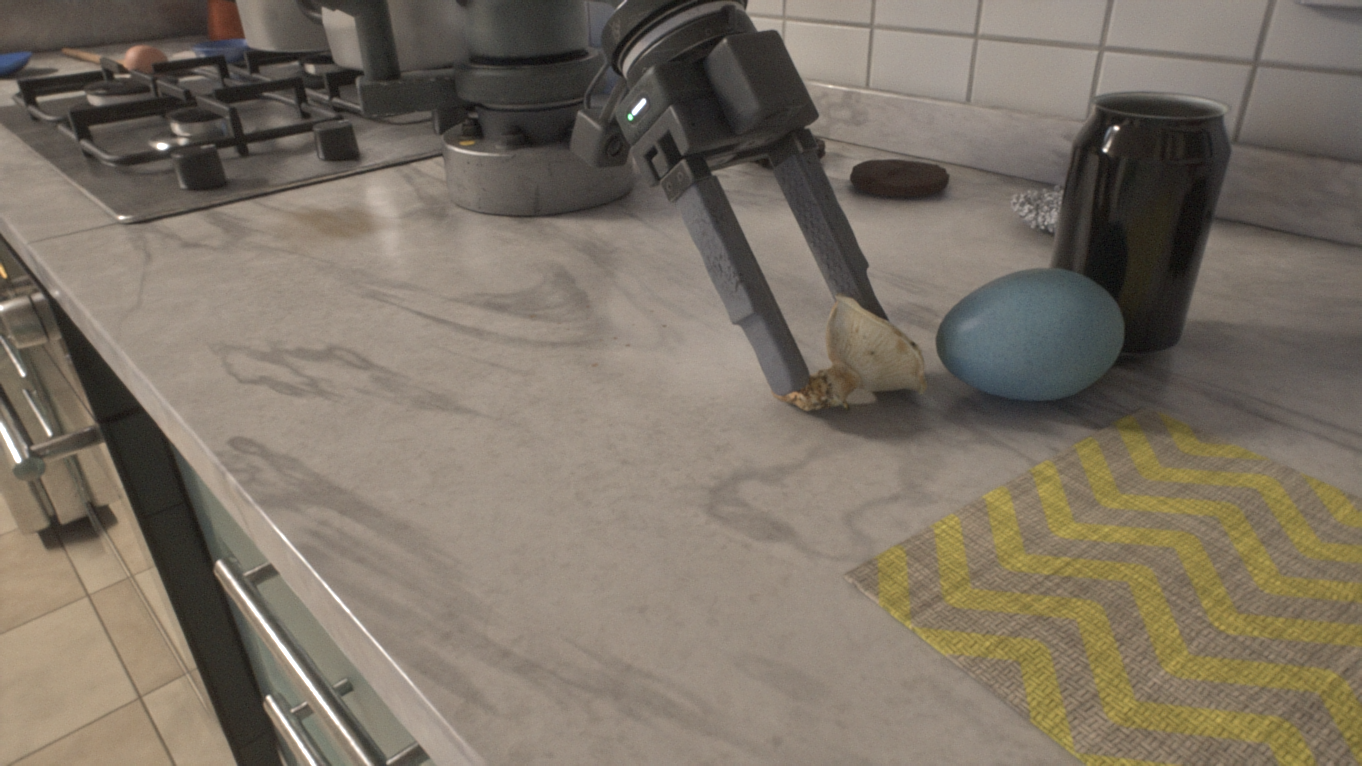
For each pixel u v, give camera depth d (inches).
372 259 22.91
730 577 11.97
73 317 22.29
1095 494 13.27
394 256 23.06
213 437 15.46
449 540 12.81
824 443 14.78
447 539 12.83
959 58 28.14
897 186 25.78
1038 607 11.24
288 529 13.14
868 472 14.02
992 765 9.31
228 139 31.48
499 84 24.49
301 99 36.56
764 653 10.76
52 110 39.84
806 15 31.81
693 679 10.44
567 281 21.26
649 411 15.84
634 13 14.83
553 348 18.14
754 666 10.59
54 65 52.86
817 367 17.13
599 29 40.28
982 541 12.39
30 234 25.41
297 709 20.13
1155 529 12.52
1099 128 15.61
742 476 14.01
